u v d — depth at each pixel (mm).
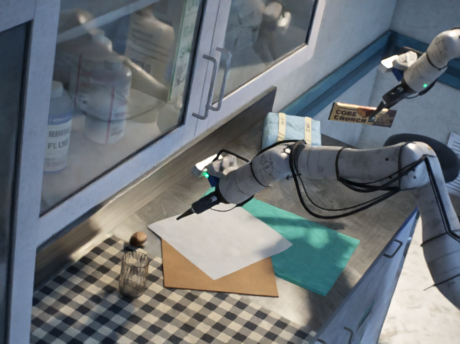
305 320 2301
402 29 4303
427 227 1848
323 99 3734
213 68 1807
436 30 4225
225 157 2183
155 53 1645
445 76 4265
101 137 1590
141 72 1626
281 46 2194
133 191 2507
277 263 2484
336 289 2434
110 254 2387
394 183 1845
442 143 4107
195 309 2260
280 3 2080
